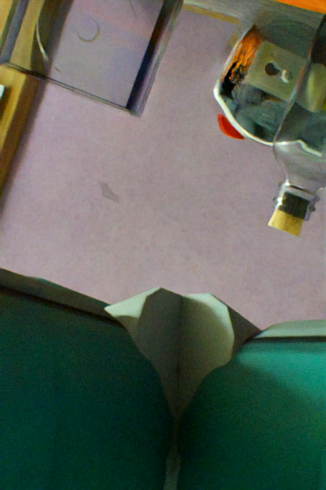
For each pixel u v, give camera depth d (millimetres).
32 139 532
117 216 499
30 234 530
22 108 522
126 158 497
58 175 521
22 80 513
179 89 481
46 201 525
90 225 508
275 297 449
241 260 459
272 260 450
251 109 354
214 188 468
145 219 490
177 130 481
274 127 358
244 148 460
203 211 471
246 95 352
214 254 467
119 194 499
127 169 497
